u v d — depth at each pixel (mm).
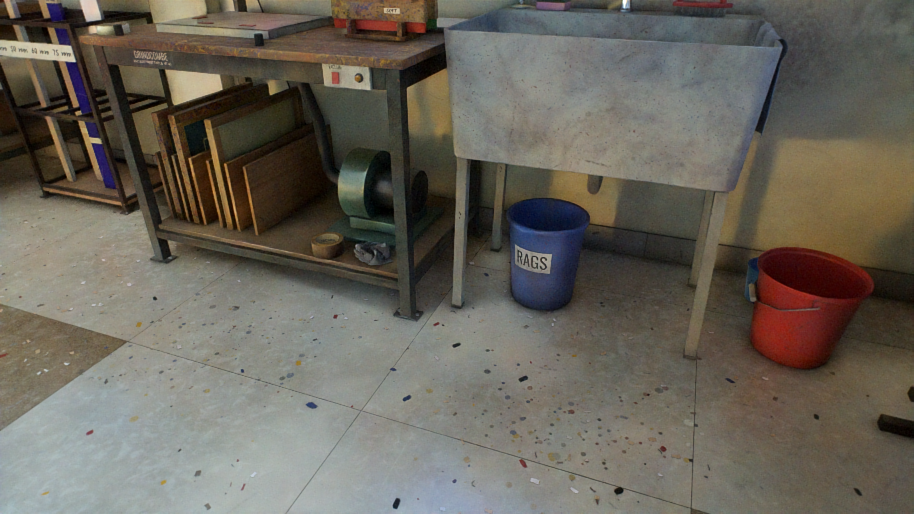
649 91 1339
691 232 2077
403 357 1666
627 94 1360
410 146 2335
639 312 1860
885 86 1670
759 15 1680
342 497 1253
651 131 1384
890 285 1905
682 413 1470
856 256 1911
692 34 1670
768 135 1841
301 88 1937
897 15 1587
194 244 2048
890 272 1886
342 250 1899
